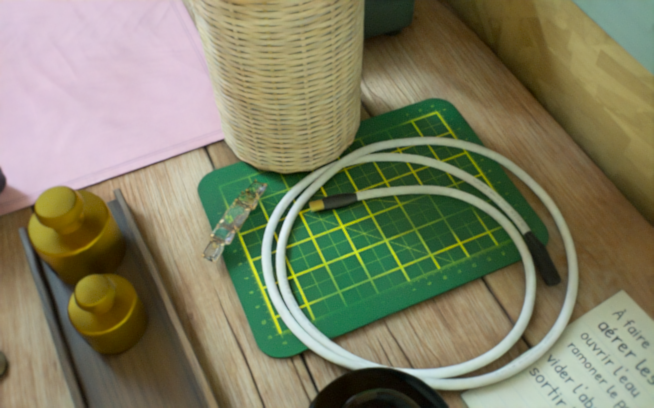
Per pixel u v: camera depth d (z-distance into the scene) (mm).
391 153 523
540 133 548
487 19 622
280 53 410
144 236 489
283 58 414
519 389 417
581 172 523
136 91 577
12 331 444
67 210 408
